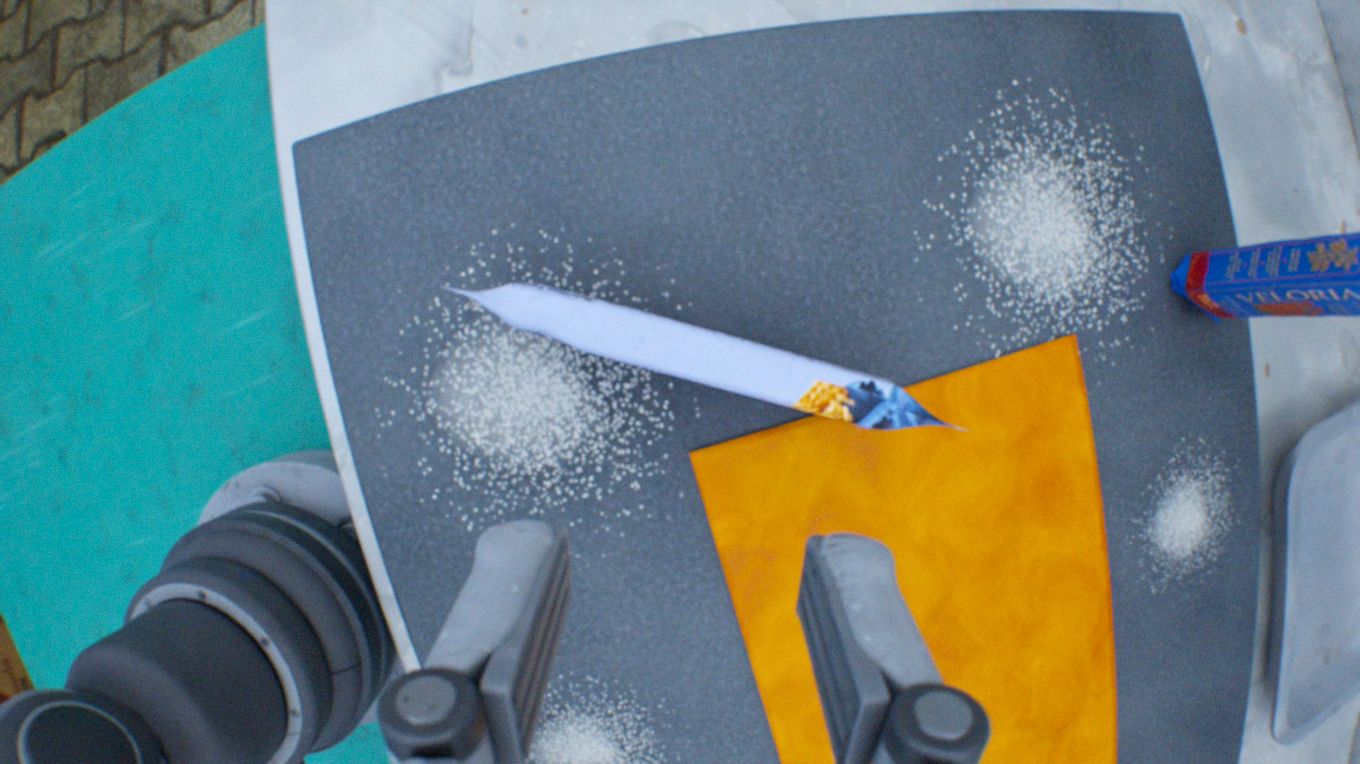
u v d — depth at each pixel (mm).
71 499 356
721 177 241
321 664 256
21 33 900
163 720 174
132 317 353
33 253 338
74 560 359
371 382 234
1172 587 279
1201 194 264
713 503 249
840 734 75
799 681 259
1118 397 266
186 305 358
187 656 195
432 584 243
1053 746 278
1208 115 261
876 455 254
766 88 240
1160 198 261
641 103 236
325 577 279
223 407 366
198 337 361
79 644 363
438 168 230
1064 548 267
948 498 259
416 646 244
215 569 240
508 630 77
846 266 249
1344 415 280
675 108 237
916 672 74
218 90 348
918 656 77
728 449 248
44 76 924
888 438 254
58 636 361
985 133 250
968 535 262
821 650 88
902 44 244
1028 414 260
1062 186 255
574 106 234
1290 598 285
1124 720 284
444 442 239
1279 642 291
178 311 358
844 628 82
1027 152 252
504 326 238
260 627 235
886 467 255
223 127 351
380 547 240
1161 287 265
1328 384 311
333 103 245
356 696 280
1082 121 254
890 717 67
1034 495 263
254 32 347
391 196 229
